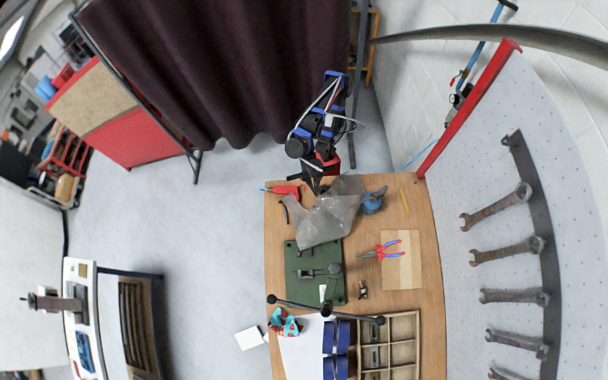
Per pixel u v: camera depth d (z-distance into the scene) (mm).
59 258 1491
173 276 1679
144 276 1409
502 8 318
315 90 1291
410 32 844
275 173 1942
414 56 1120
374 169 1940
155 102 1069
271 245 857
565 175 230
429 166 809
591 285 167
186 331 1538
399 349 729
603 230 153
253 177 1936
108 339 1428
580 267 197
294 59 1137
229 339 1535
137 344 1254
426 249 843
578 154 193
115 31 487
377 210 874
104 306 1543
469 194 565
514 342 312
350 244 855
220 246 1760
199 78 985
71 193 1744
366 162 1961
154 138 1615
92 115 1030
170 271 1691
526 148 318
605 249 146
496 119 397
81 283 814
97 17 333
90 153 2198
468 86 620
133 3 444
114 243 1762
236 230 1799
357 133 2054
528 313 316
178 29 652
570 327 194
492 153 438
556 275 251
